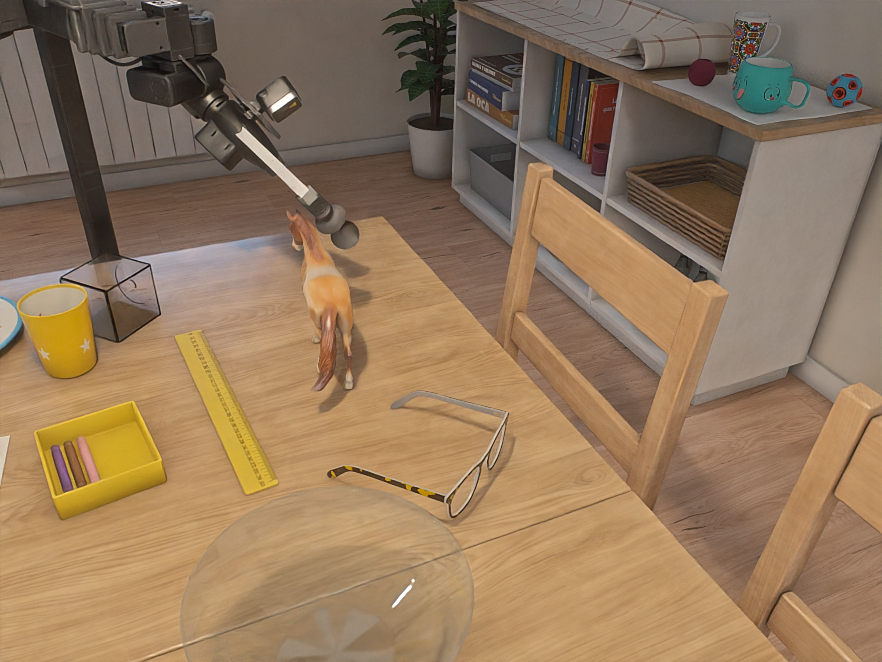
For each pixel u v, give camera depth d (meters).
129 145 3.038
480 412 0.856
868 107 1.778
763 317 1.966
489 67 2.709
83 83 2.854
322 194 3.218
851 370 2.038
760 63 1.722
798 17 1.952
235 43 3.119
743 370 2.052
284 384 0.891
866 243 1.914
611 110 2.331
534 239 1.129
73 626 0.616
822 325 2.094
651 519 0.727
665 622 0.632
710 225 1.863
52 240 2.812
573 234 1.015
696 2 2.259
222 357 0.933
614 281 0.943
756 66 1.645
